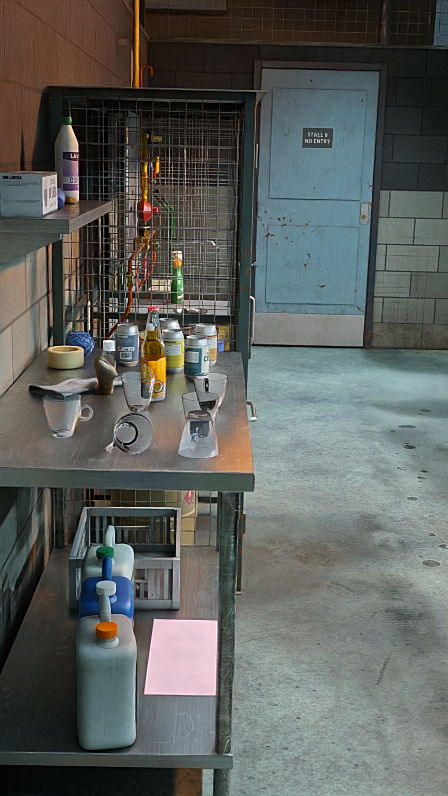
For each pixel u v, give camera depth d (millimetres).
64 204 2573
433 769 2379
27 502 2813
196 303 4266
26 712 2183
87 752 2043
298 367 6815
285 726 2541
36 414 2242
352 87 7074
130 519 3317
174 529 3033
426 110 7136
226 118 4877
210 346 2770
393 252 7380
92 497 3988
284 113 7107
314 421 5449
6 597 2553
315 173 7210
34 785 2281
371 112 7115
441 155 7213
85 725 2034
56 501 3045
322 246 7338
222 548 1942
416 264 7403
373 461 4763
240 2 8125
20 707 2202
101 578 2330
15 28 2502
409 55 7045
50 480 1873
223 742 2040
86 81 3838
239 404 2377
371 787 2305
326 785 2308
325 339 7510
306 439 5101
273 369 6732
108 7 4516
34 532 2935
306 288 7412
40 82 2864
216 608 2703
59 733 2108
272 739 2484
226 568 1947
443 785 2319
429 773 2363
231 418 2250
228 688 2012
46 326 3061
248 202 2999
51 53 3037
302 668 2830
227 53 7034
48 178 2142
